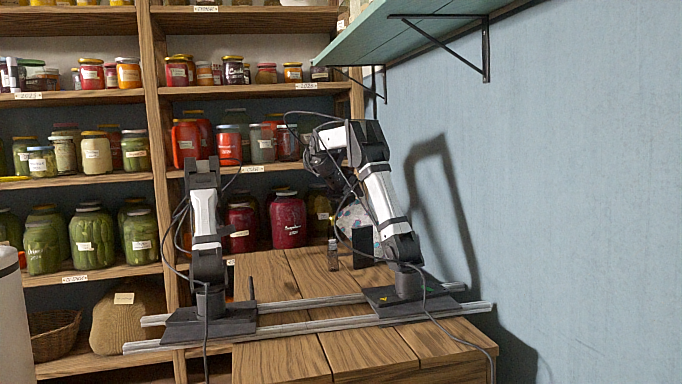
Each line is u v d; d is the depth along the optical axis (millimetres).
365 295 1178
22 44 1975
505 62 990
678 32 601
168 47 2101
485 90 1078
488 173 1095
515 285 1020
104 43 2043
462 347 932
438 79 1320
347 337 1005
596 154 758
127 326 1838
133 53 2073
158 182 1752
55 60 2009
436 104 1347
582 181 794
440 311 1061
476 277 1193
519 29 933
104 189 2111
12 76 1633
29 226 1727
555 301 890
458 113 1218
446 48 1033
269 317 1137
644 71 656
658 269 659
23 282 1691
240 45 2167
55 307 2124
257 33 2133
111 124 1949
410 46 1404
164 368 2023
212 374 1951
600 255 767
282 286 1362
